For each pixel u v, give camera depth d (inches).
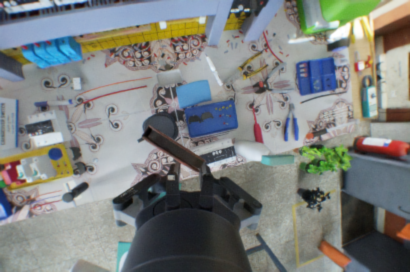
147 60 22.02
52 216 49.88
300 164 63.35
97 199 23.26
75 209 50.94
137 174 23.85
